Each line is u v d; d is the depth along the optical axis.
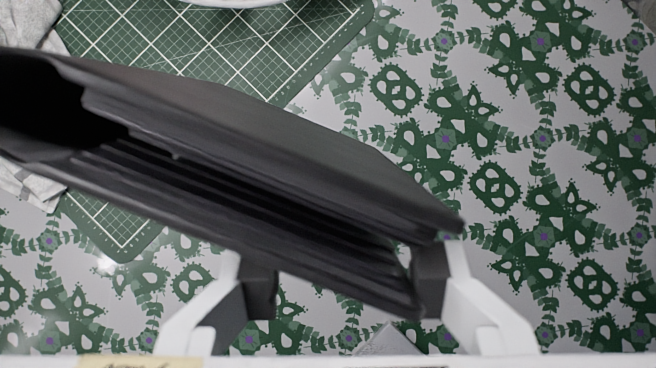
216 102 0.171
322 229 0.156
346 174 0.125
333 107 0.644
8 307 0.632
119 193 0.124
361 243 0.160
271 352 0.637
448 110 0.647
